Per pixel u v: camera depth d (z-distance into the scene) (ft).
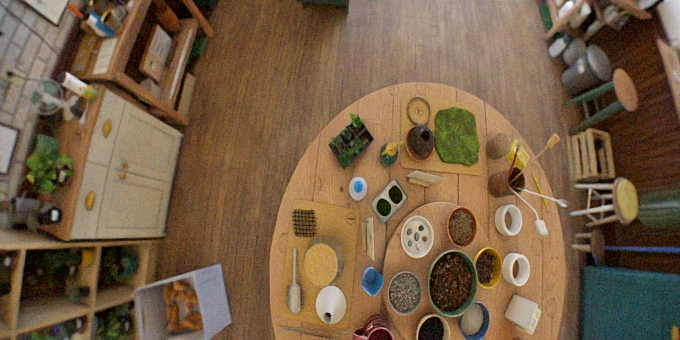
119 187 3.666
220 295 4.786
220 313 4.576
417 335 2.068
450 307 2.086
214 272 4.769
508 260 2.457
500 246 2.575
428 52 6.497
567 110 6.379
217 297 4.650
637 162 4.620
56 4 2.642
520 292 2.464
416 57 6.439
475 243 2.467
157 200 4.768
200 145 5.676
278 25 6.514
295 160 5.699
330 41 6.437
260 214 5.394
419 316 2.291
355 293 2.425
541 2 7.330
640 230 4.348
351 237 2.527
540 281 2.494
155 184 4.664
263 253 5.211
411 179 2.637
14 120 2.219
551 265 2.536
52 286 2.699
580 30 6.367
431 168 2.720
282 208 2.579
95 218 3.110
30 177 2.102
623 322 3.724
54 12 2.636
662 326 2.863
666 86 3.803
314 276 1.858
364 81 6.208
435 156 2.752
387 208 2.552
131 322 4.187
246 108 5.935
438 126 2.807
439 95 2.944
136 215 4.124
